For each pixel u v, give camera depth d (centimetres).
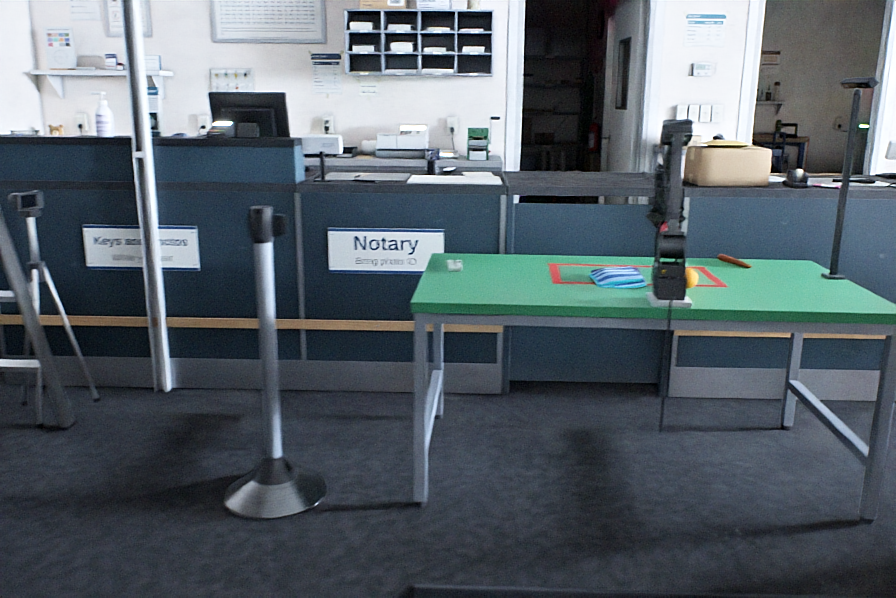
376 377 353.7
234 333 350.7
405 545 234.3
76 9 548.3
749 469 284.4
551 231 338.1
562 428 318.5
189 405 338.9
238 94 356.0
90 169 334.8
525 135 930.8
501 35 544.2
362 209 335.2
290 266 342.4
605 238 338.2
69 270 345.8
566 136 960.4
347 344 350.4
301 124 563.3
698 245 334.7
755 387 349.5
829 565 226.0
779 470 283.9
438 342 318.3
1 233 272.4
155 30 550.3
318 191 333.9
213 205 336.8
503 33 543.8
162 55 554.3
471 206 333.5
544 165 927.8
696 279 256.0
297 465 284.6
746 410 338.6
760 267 291.8
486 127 539.8
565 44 894.5
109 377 357.6
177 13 547.1
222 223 338.6
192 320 348.4
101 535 238.2
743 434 314.2
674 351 346.3
